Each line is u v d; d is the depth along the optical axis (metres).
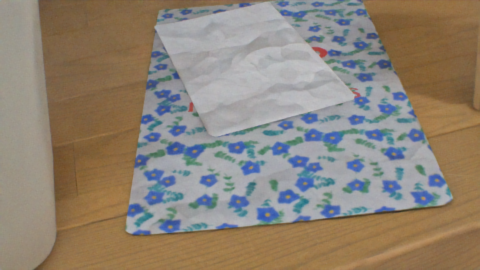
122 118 0.620
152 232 0.486
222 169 0.545
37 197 0.444
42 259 0.461
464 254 0.481
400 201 0.497
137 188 0.529
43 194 0.450
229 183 0.529
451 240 0.472
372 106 0.608
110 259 0.468
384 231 0.475
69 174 0.553
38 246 0.454
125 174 0.549
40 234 0.453
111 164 0.561
